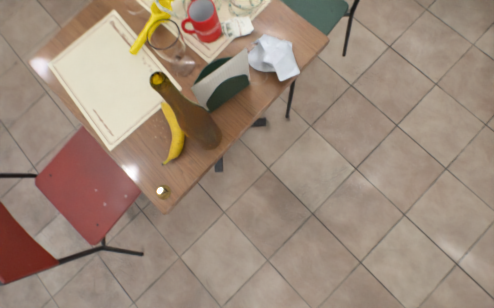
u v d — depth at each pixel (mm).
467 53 1549
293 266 1400
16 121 1691
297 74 805
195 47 840
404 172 1448
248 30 827
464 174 1422
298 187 1477
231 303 1388
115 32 875
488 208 1380
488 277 1318
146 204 1523
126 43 863
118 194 1075
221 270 1424
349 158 1485
